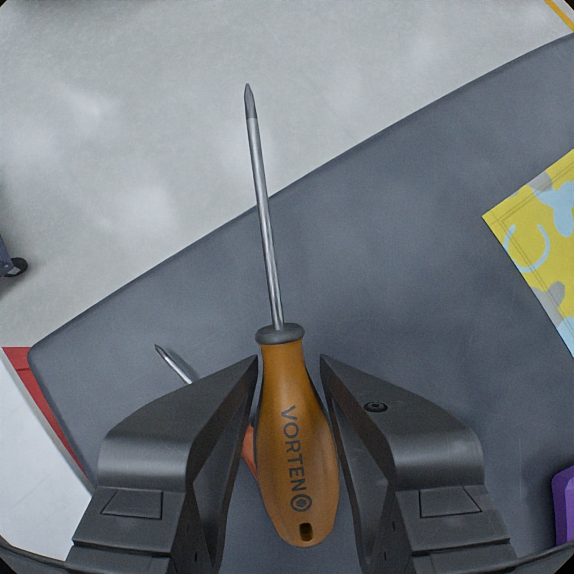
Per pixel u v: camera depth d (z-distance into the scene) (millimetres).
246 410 121
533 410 214
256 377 139
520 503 203
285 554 195
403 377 215
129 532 56
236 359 214
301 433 120
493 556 50
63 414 204
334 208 233
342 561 195
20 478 343
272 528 197
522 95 257
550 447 210
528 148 248
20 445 350
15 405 357
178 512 60
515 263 230
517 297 227
